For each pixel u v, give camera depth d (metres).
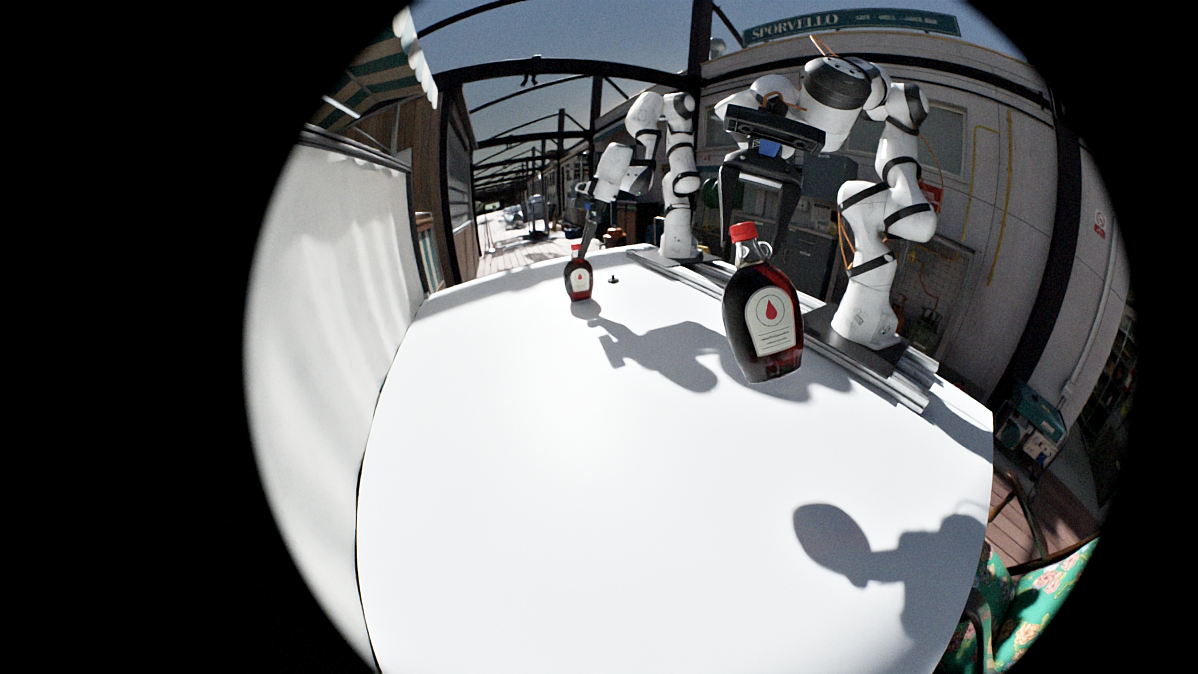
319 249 0.144
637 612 0.200
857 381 0.557
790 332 0.304
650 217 4.456
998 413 1.135
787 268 2.533
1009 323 1.146
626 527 0.289
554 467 0.348
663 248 1.149
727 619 0.197
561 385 0.499
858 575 0.222
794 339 0.308
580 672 0.127
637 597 0.215
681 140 0.871
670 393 0.503
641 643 0.169
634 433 0.419
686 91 2.809
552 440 0.389
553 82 4.103
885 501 0.307
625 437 0.411
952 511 0.261
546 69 1.636
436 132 1.272
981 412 0.450
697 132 3.132
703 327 0.722
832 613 0.187
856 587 0.209
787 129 0.239
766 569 0.247
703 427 0.438
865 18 0.763
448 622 0.117
